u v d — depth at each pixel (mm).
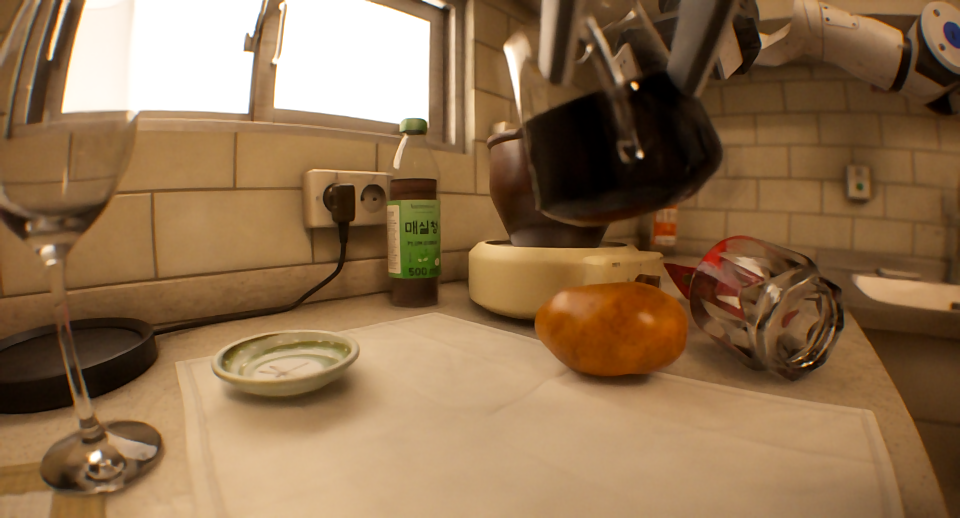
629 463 141
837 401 154
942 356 268
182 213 348
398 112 608
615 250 349
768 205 885
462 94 654
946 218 467
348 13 515
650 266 355
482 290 385
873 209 647
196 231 361
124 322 267
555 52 124
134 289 307
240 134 383
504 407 198
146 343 220
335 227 487
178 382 205
